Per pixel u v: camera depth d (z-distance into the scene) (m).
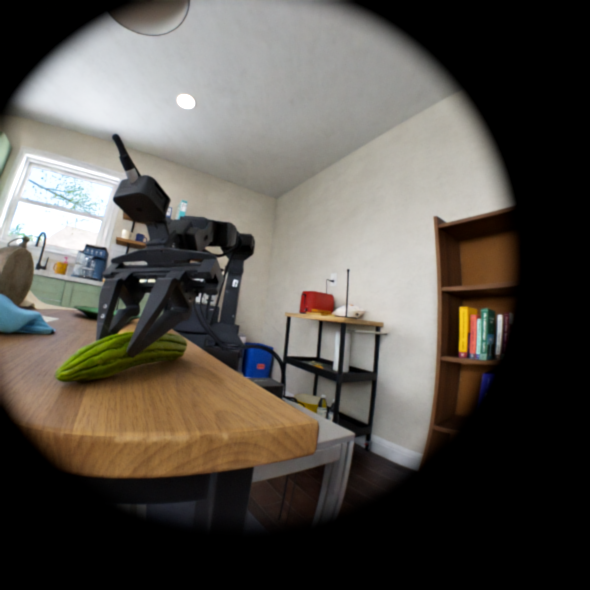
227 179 3.064
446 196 1.403
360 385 1.681
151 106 1.996
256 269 3.104
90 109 2.062
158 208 0.257
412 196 1.624
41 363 0.197
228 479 0.167
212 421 0.152
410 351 1.425
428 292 1.408
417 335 1.410
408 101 1.576
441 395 1.007
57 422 0.111
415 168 1.633
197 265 0.280
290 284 2.709
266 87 1.697
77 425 0.115
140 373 0.232
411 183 1.646
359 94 1.619
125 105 2.000
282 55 1.432
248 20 1.233
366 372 1.619
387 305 1.645
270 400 0.208
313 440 0.166
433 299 1.371
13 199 2.109
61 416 0.119
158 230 0.289
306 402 1.881
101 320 0.236
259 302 3.055
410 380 1.376
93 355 0.184
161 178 2.734
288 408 0.192
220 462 0.136
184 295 0.258
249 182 3.066
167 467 0.123
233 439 0.141
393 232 1.717
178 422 0.143
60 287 1.662
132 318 0.671
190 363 0.309
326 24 1.184
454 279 1.184
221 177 3.035
